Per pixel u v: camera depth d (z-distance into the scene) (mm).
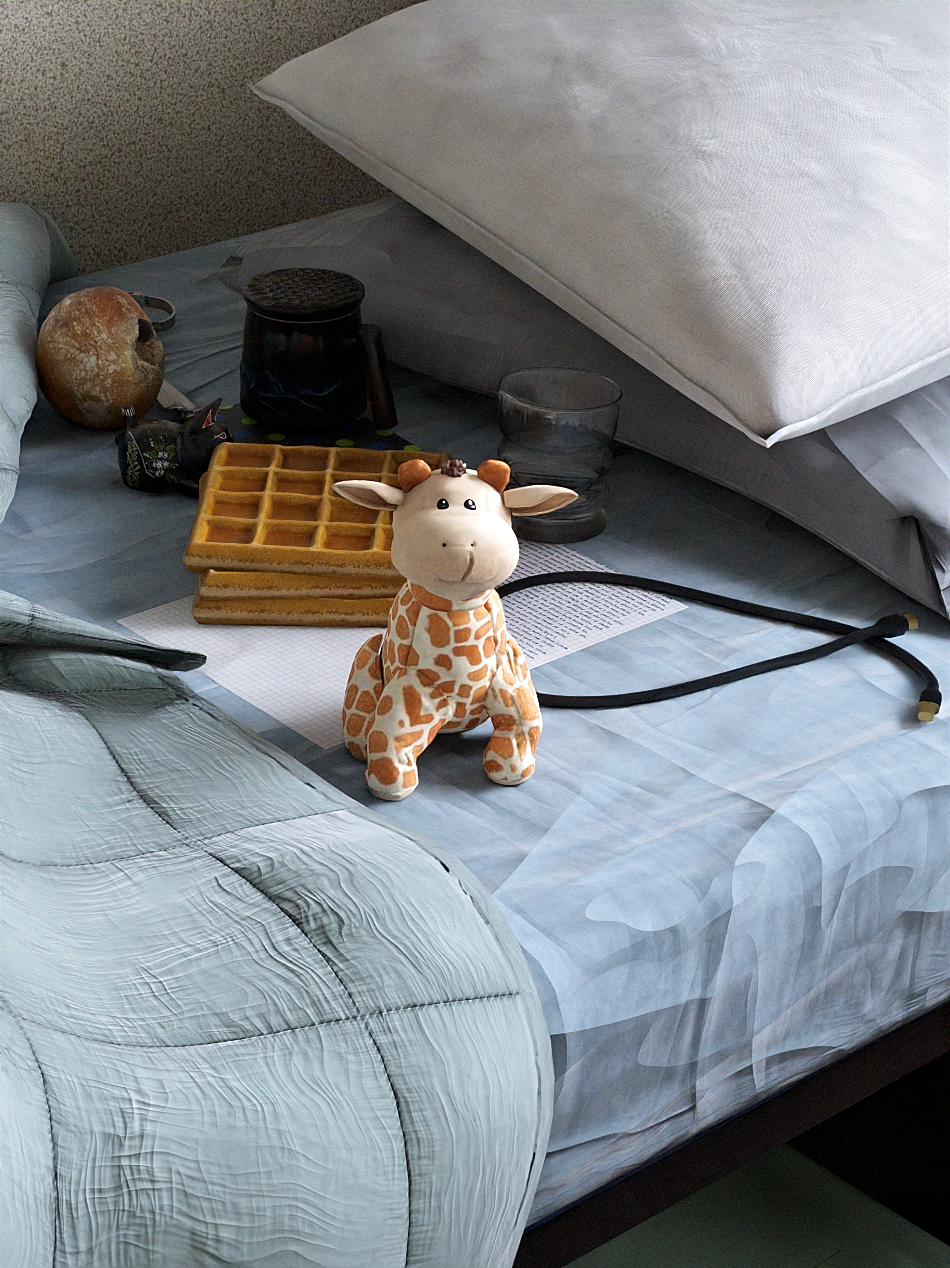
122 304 2065
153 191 2515
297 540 1854
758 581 1918
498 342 2082
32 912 1459
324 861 1501
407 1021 1413
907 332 1850
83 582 1890
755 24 2084
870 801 1666
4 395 1983
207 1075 1369
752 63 2022
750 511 2016
